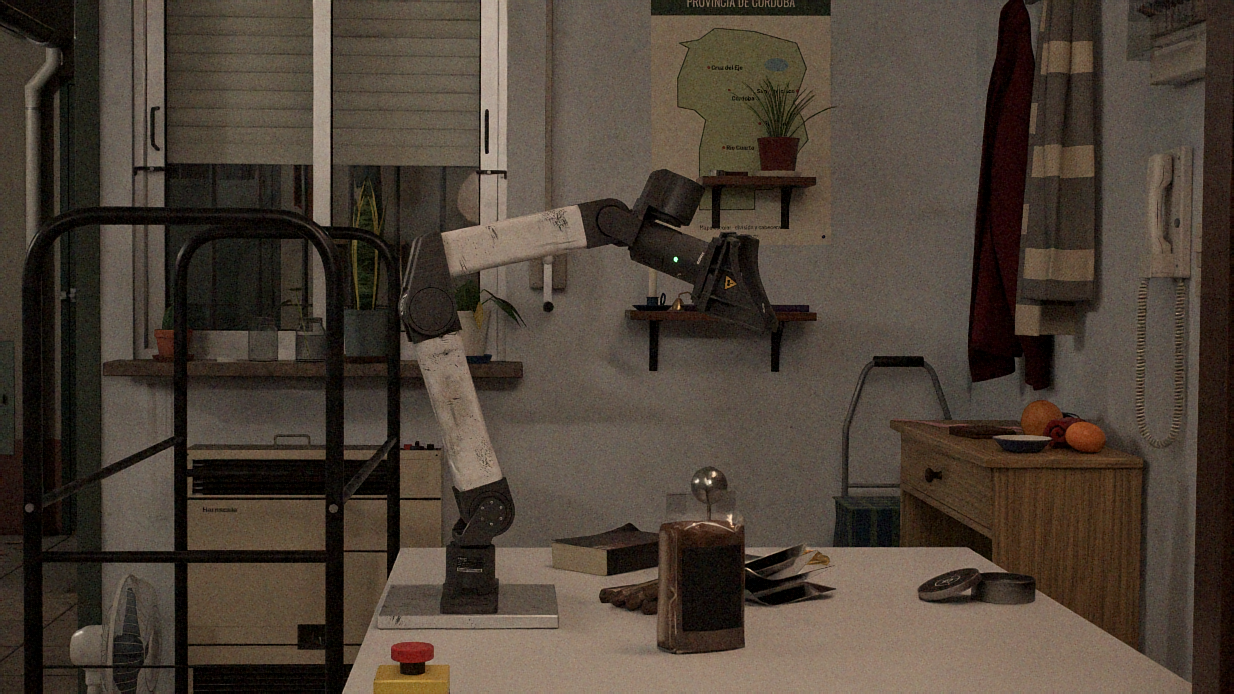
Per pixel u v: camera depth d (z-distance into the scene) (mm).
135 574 4348
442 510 4297
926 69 4398
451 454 2230
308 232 2844
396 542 4065
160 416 4335
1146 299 3055
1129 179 3307
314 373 4211
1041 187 3527
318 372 4212
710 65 4365
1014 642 2105
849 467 4432
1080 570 3199
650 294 4290
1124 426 3327
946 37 4398
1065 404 3683
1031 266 3540
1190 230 3000
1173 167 3033
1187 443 3016
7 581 6686
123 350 4323
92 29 4278
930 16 4393
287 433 4353
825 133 4390
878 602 2354
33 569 2849
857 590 2442
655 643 2084
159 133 4371
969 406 4441
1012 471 3185
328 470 2864
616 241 2253
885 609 2306
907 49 4394
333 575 2868
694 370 4400
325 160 4364
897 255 4415
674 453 4407
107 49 4290
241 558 2867
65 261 7800
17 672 5192
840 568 2622
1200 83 2968
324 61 4353
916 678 1914
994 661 2001
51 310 7806
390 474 4057
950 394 4437
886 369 4426
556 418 4387
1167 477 3108
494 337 4405
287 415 4351
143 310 4351
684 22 4359
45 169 7778
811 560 2675
